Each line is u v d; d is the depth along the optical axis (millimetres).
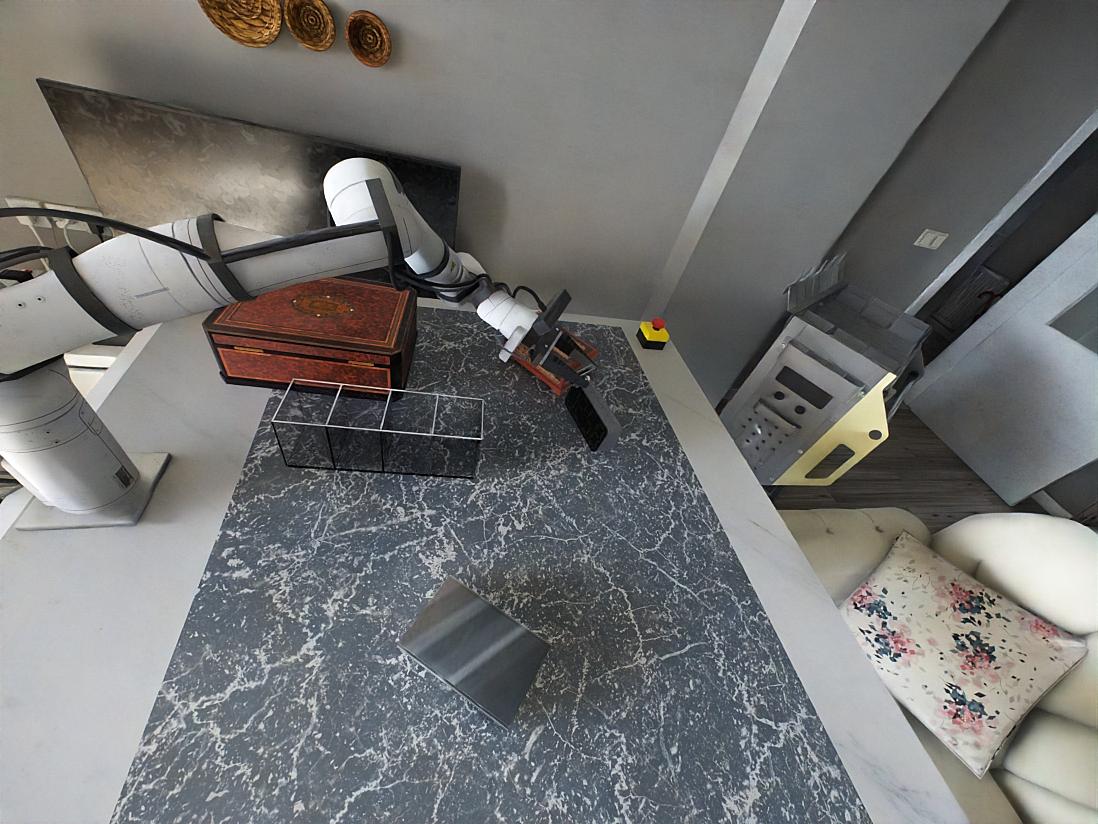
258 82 1259
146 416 718
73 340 428
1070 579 1058
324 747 483
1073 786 1011
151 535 593
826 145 1514
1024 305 2698
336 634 563
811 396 1659
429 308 1137
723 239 1719
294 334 763
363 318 842
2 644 479
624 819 502
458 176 1371
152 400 742
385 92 1325
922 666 1114
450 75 1321
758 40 1387
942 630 1122
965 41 1349
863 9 1245
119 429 691
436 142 1444
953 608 1130
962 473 2846
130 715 464
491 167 1528
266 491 677
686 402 1121
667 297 1911
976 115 1731
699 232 1700
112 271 410
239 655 523
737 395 1636
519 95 1387
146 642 511
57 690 464
